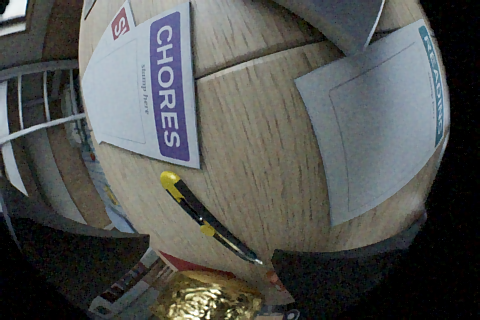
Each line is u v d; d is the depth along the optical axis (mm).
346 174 54
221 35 71
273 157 73
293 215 74
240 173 83
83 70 158
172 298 71
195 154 87
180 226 125
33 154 758
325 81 53
